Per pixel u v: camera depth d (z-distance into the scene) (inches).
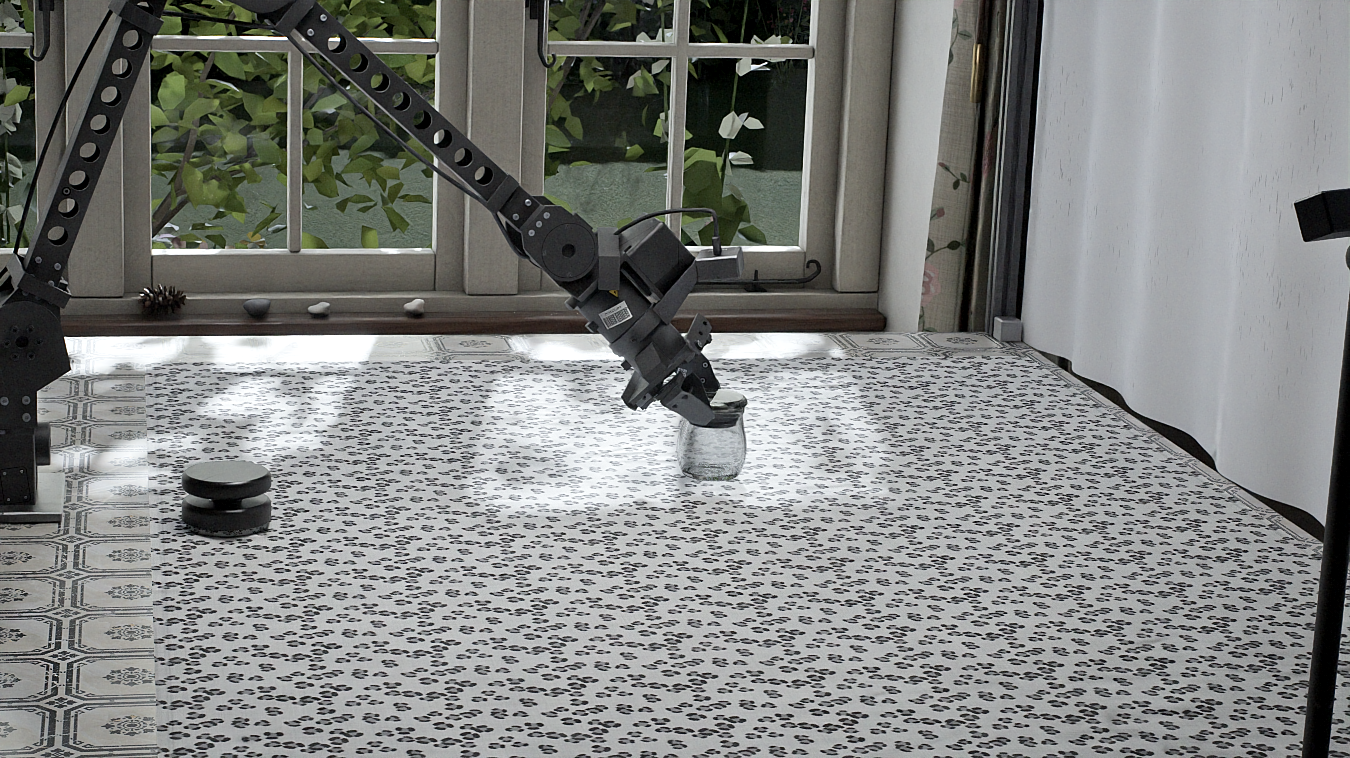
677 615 84.27
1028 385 118.06
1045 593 88.05
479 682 77.46
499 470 100.54
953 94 141.91
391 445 103.54
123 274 150.28
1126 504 99.27
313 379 113.87
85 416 106.25
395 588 85.86
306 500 95.50
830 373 118.87
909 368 120.49
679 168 157.99
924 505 98.05
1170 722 76.42
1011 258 127.35
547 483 99.00
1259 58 100.97
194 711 74.23
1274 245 99.75
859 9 156.02
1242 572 91.27
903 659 80.94
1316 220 65.70
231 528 90.42
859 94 157.29
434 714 74.74
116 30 90.67
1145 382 113.12
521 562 89.16
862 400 114.01
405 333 152.52
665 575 88.36
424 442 104.19
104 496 95.11
